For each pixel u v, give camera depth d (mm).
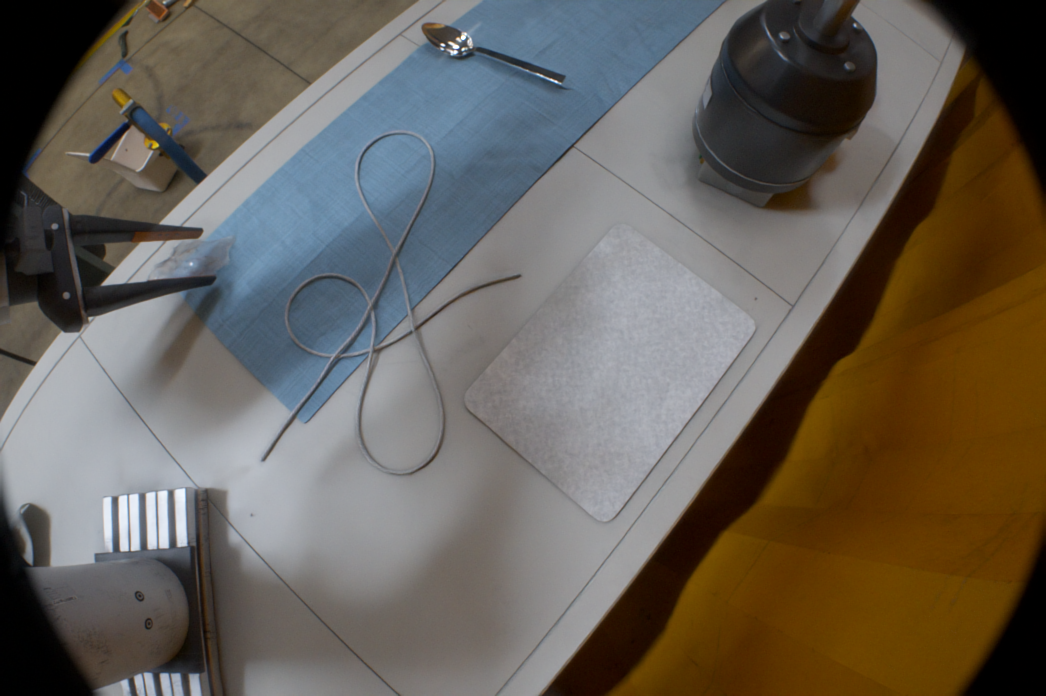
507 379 425
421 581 387
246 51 1703
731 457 792
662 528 398
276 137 495
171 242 463
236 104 1635
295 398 422
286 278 450
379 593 384
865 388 474
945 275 529
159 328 440
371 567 389
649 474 409
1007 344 302
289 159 485
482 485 406
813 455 549
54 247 323
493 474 409
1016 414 284
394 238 461
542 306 443
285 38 1716
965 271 494
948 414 354
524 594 385
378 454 412
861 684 228
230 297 446
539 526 398
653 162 486
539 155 485
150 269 455
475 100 501
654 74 516
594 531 398
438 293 449
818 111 334
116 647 261
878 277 670
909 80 527
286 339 435
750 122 370
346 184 475
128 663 273
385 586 386
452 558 392
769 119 355
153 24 1775
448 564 390
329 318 441
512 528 398
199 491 391
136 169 1528
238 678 364
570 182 479
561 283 452
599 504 400
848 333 723
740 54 347
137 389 425
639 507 402
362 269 453
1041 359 266
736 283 453
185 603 343
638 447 411
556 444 412
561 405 420
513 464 411
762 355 436
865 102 336
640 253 456
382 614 380
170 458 409
